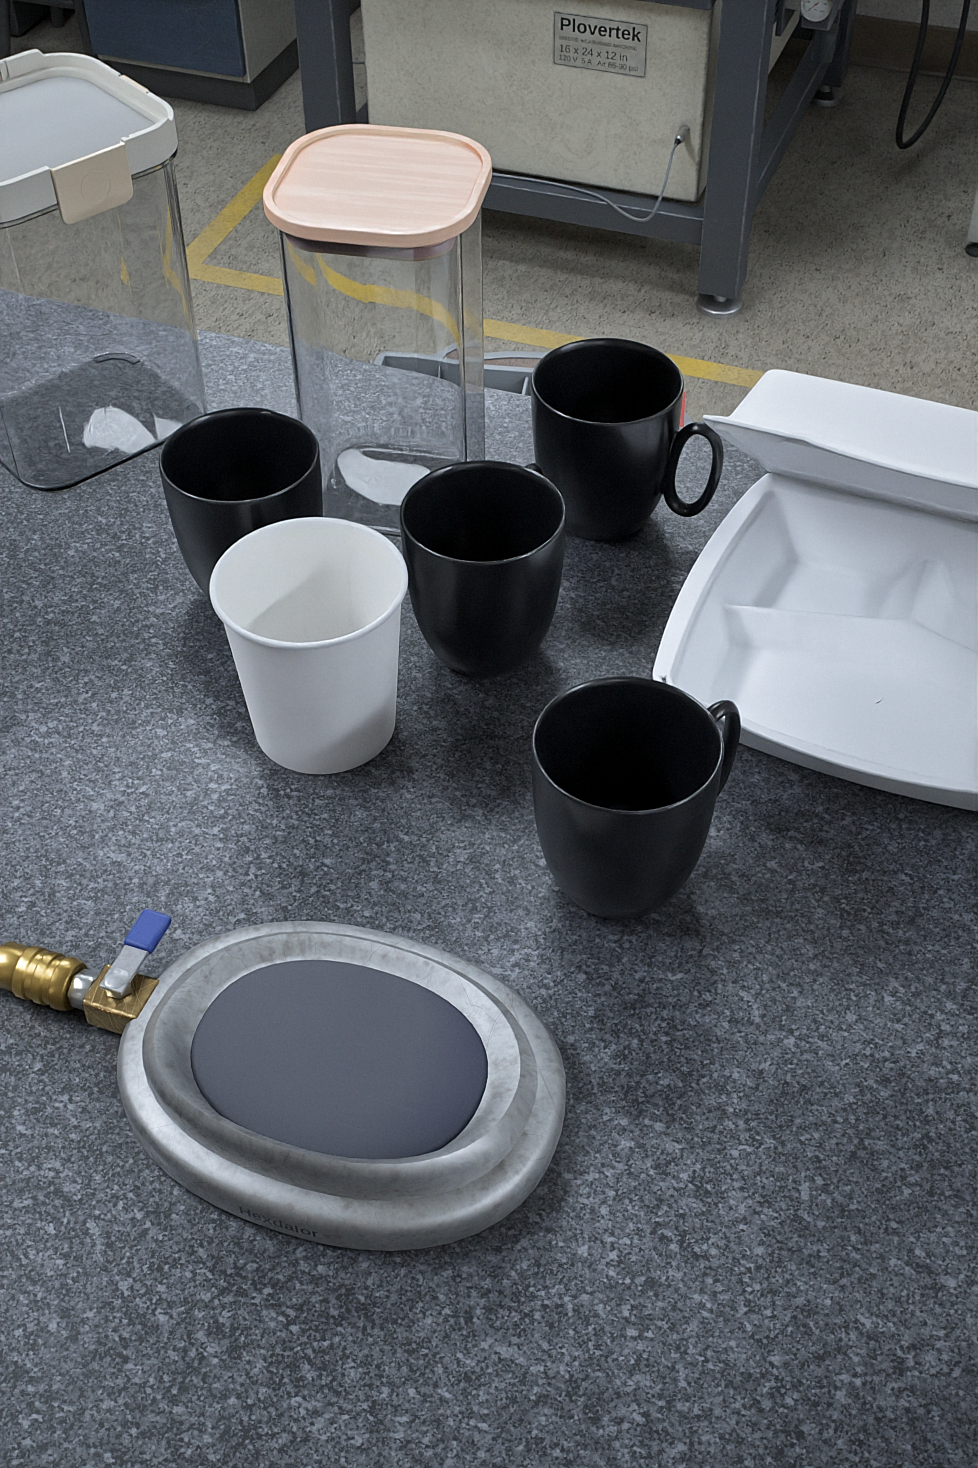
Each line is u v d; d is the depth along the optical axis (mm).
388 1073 737
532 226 3170
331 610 915
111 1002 767
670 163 2740
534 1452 647
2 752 906
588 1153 736
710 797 764
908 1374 667
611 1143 739
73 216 942
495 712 923
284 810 875
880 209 3202
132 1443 651
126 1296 693
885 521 981
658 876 780
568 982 799
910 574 979
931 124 3435
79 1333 682
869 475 975
